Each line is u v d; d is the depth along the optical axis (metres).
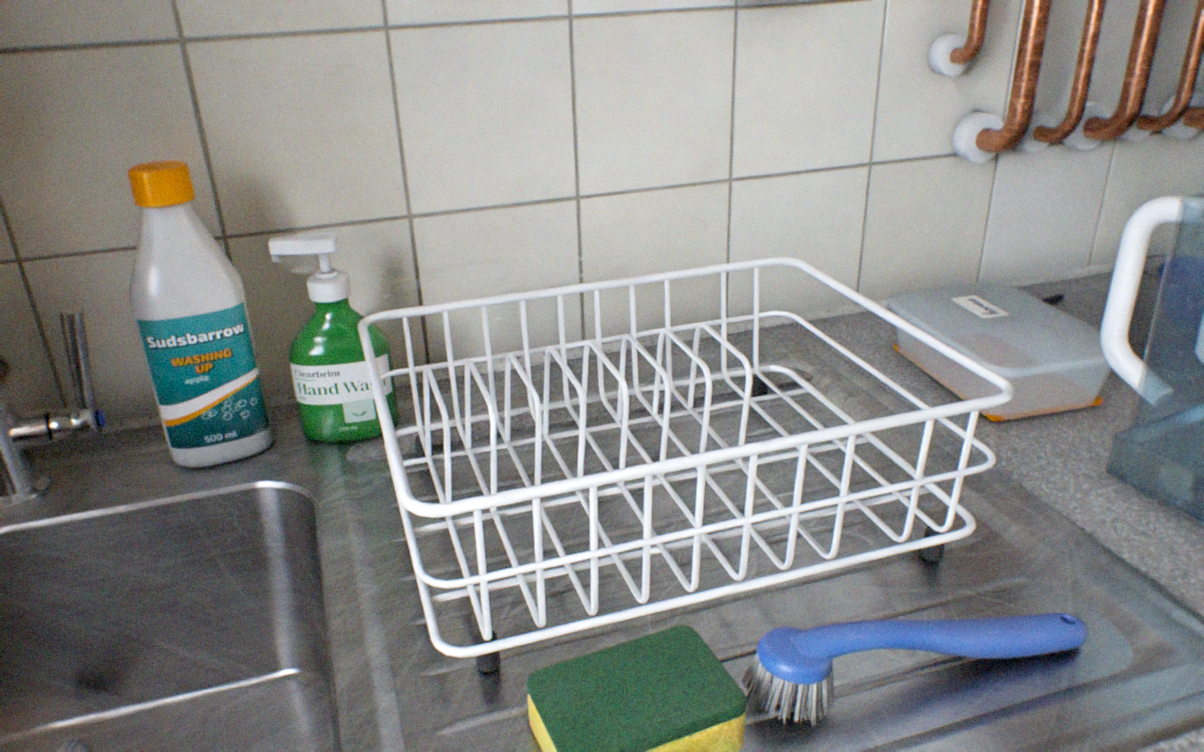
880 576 0.578
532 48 0.760
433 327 0.834
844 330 0.922
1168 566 0.571
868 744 0.460
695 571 0.518
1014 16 0.883
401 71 0.736
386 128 0.751
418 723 0.482
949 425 0.598
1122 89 0.888
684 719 0.434
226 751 0.683
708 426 0.707
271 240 0.683
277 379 0.809
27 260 0.712
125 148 0.700
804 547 0.608
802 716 0.477
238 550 0.706
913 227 0.948
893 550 0.559
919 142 0.909
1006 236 0.989
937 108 0.899
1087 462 0.683
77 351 0.656
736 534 0.588
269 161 0.734
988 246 0.987
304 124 0.731
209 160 0.722
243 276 0.765
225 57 0.695
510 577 0.590
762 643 0.473
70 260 0.720
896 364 0.846
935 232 0.959
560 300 0.719
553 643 0.531
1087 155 0.978
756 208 0.883
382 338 0.726
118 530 0.673
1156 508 0.627
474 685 0.505
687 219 0.866
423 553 0.616
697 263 0.889
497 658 0.511
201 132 0.712
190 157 0.716
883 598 0.559
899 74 0.872
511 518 0.649
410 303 0.818
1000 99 0.917
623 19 0.773
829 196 0.903
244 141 0.723
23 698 0.696
